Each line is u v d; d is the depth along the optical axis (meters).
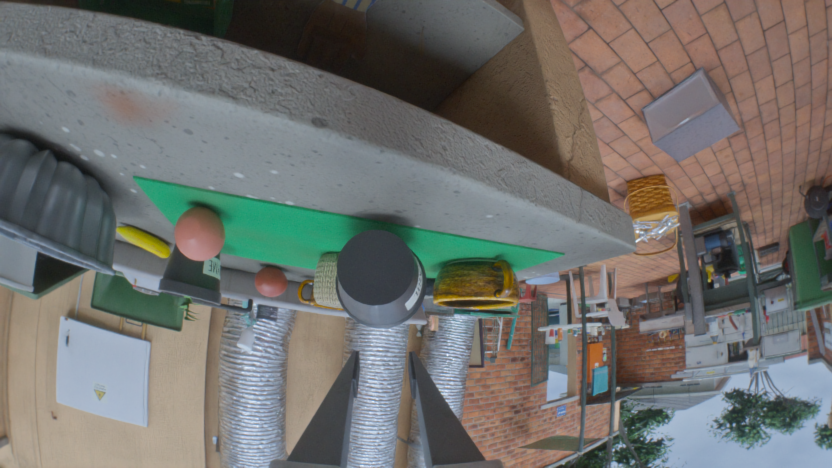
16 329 1.417
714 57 0.827
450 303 0.529
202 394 2.527
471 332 3.913
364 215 0.334
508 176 0.294
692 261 1.880
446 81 0.678
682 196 1.912
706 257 2.682
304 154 0.228
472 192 0.276
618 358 6.895
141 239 0.426
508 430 4.647
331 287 0.433
